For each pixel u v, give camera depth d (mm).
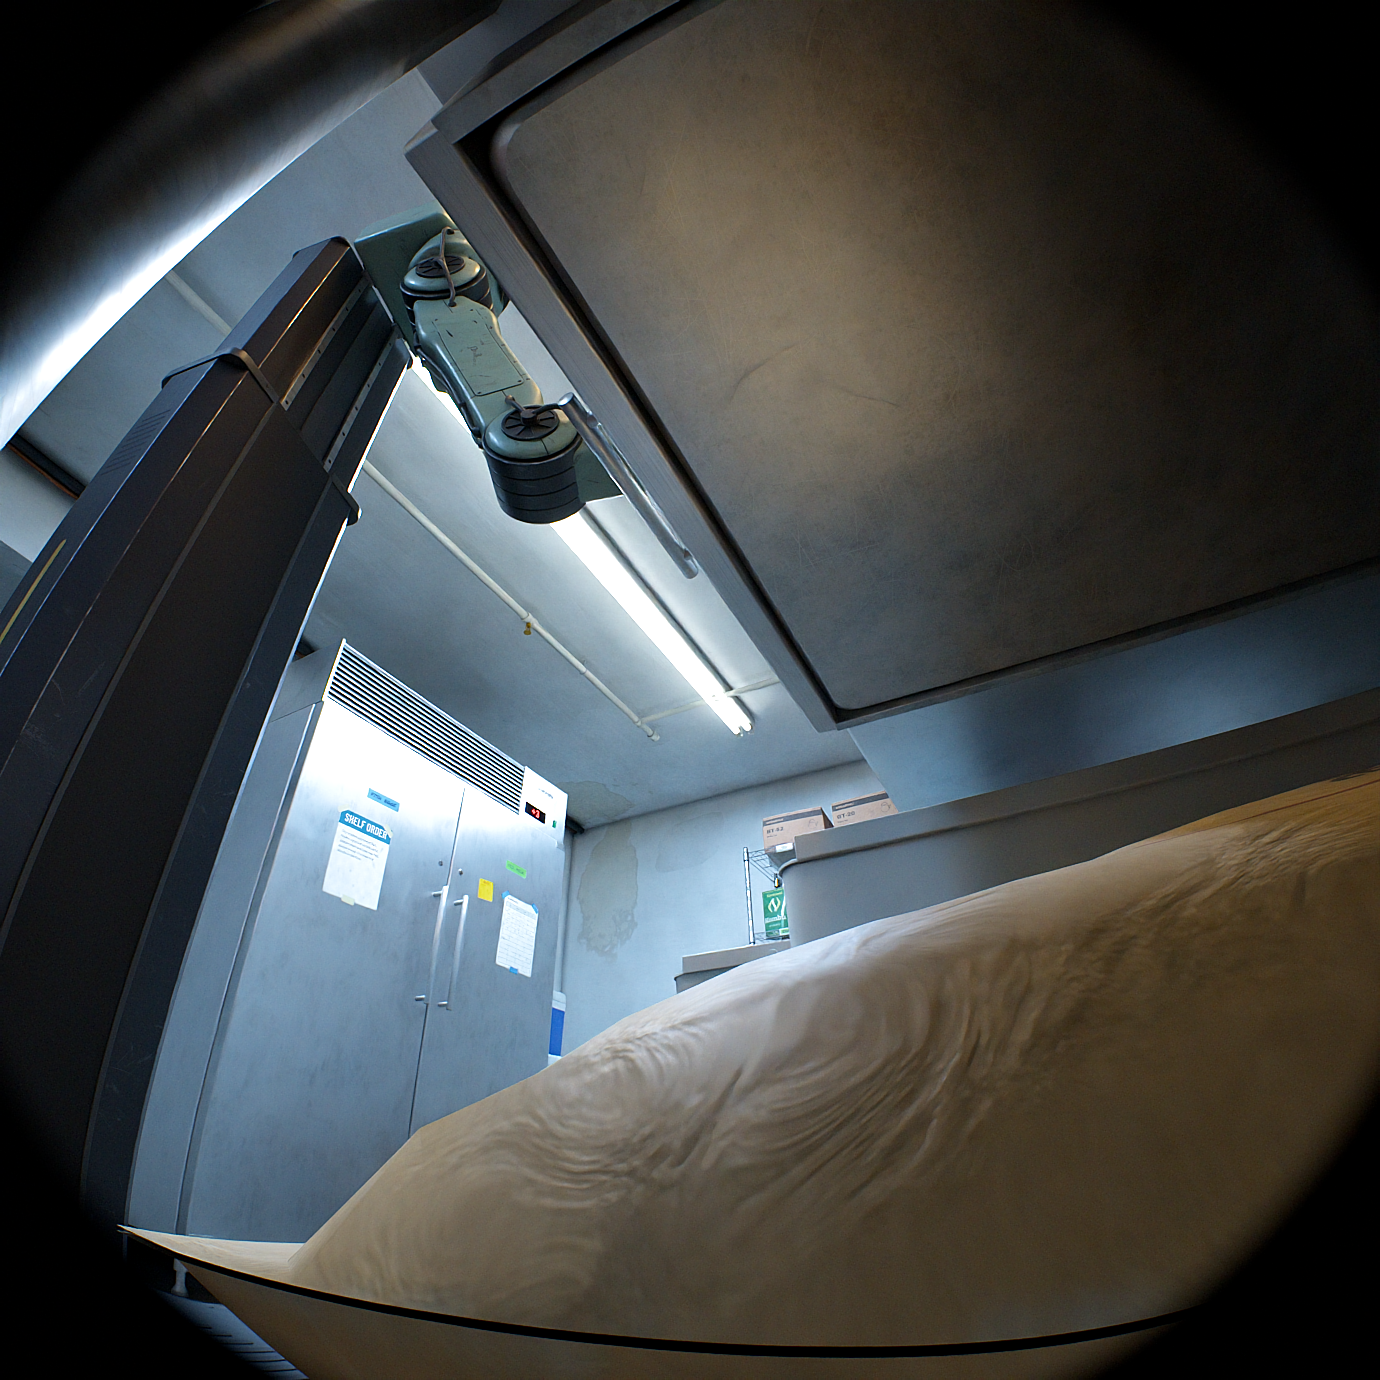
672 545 512
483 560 2719
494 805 2884
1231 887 91
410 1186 105
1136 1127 72
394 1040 2106
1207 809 580
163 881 541
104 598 525
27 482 2202
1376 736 534
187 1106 1579
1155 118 236
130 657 542
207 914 1963
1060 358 328
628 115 246
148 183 90
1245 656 746
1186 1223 61
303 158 1562
